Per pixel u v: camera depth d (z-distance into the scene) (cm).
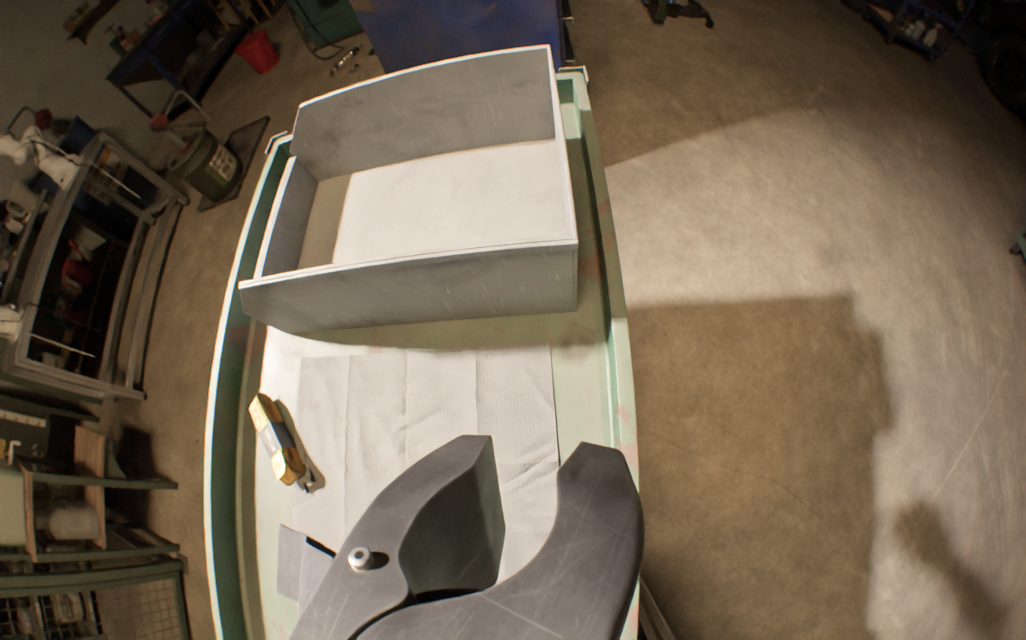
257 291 25.6
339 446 31.8
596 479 10.9
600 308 31.7
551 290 27.6
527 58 27.5
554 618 6.4
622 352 26.5
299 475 30.1
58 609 76.7
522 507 28.1
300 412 33.5
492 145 38.3
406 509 9.8
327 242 38.4
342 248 37.7
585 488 10.5
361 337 34.7
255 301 27.5
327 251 38.0
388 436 31.4
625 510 9.3
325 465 31.5
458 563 12.0
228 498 31.0
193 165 134.3
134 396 128.4
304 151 36.2
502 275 25.1
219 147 145.2
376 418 32.1
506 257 22.7
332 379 33.9
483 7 63.7
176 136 124.4
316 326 34.2
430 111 33.1
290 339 36.2
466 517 12.1
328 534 29.6
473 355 32.2
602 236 29.3
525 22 67.7
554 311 31.8
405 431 31.2
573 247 21.0
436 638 6.1
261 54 188.6
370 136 35.6
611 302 27.7
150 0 148.2
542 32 70.3
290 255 36.8
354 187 40.1
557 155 36.6
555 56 77.1
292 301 28.0
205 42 222.8
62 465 81.7
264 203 39.7
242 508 31.7
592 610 6.5
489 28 69.2
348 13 175.4
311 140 34.7
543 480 28.4
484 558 13.5
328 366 34.3
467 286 26.7
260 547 30.2
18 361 64.8
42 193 94.1
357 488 30.5
